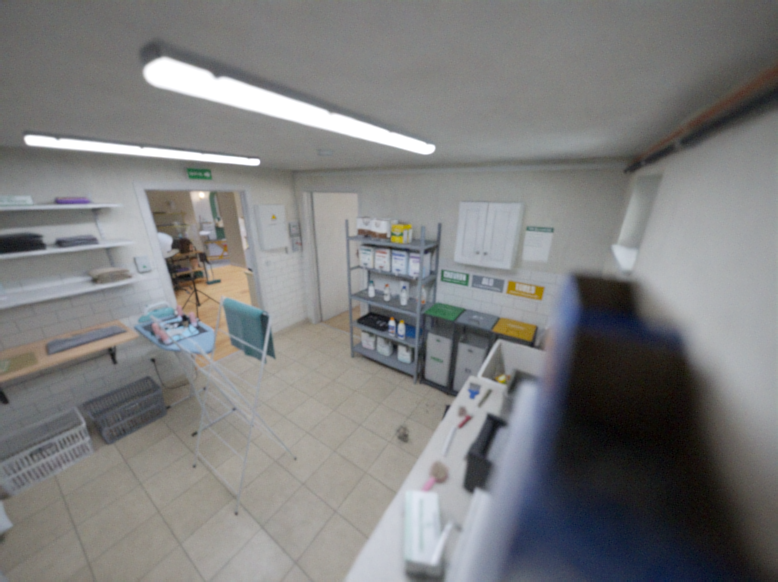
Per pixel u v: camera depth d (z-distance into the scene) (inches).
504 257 92.61
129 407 92.87
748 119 22.61
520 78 25.65
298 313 170.17
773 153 18.50
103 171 89.82
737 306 18.46
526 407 18.41
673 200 36.09
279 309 157.82
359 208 130.22
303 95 30.46
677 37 18.66
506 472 14.11
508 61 22.37
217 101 33.62
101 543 65.90
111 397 102.83
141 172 97.52
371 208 127.03
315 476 81.97
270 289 150.31
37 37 19.79
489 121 41.24
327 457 87.86
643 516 6.75
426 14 16.59
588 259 87.08
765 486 4.79
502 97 30.81
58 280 86.33
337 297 184.25
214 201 420.32
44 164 79.83
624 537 3.63
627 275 51.70
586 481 7.67
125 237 97.39
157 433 95.63
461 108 35.05
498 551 4.82
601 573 3.83
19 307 81.08
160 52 20.21
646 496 7.19
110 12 16.84
